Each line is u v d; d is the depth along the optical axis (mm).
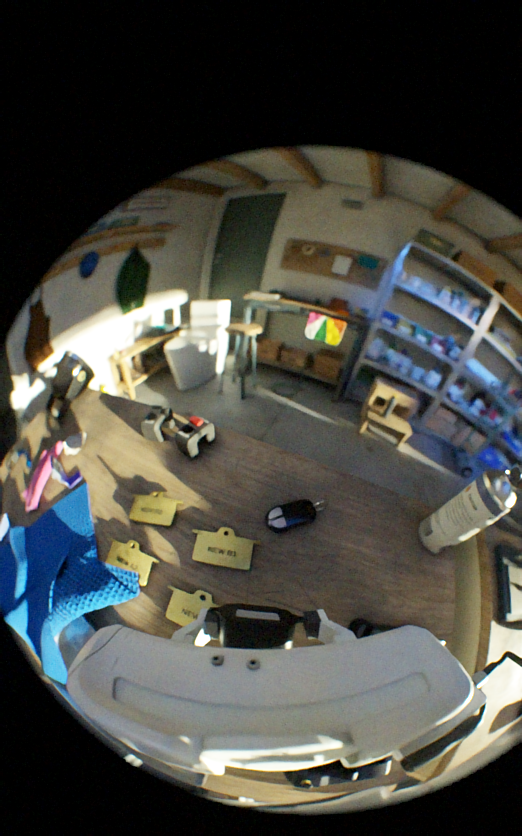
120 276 552
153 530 215
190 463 288
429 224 566
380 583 249
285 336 2060
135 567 174
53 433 218
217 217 749
